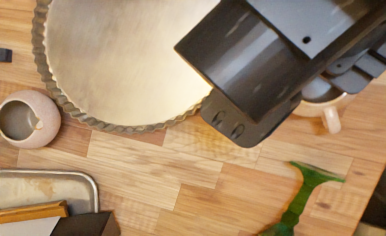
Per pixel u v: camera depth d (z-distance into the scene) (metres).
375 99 0.493
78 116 0.603
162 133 0.587
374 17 0.186
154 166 0.602
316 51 0.176
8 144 0.677
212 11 0.206
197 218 0.598
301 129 0.527
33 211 0.644
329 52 0.193
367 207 1.107
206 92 0.554
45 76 0.611
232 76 0.194
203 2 0.530
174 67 0.560
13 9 0.621
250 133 0.277
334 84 0.299
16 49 0.634
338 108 0.449
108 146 0.619
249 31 0.189
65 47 0.606
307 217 0.548
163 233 0.621
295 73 0.195
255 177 0.558
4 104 0.601
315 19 0.174
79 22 0.590
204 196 0.587
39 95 0.571
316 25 0.174
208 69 0.197
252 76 0.193
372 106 0.495
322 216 0.541
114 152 0.618
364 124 0.502
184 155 0.584
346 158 0.517
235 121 0.280
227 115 0.282
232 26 0.192
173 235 0.616
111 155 0.621
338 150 0.518
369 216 1.110
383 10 0.185
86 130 0.625
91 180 0.614
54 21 0.602
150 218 0.622
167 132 0.585
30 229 0.622
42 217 0.641
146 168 0.607
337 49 0.194
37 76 0.633
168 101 0.573
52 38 0.609
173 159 0.590
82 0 0.582
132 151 0.608
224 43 0.194
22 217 0.651
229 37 0.193
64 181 0.653
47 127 0.570
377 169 0.508
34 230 0.616
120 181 0.625
